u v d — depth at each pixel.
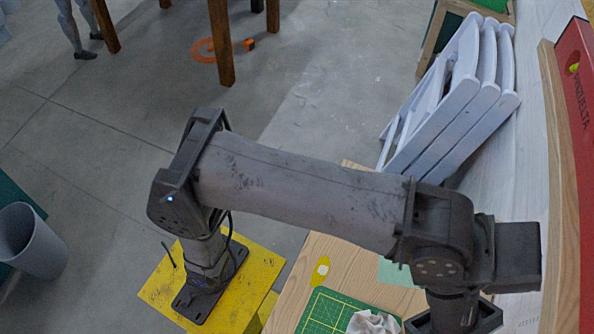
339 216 0.273
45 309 1.301
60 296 1.341
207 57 2.175
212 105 1.956
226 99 1.983
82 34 2.377
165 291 0.674
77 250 1.465
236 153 0.293
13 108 1.951
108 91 2.017
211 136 0.301
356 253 0.676
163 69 2.123
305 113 1.940
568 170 0.254
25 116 1.910
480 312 0.372
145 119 1.893
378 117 1.944
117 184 1.663
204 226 0.319
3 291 1.320
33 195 1.607
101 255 1.461
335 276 0.650
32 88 2.052
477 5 1.130
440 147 1.147
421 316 0.389
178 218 0.326
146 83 2.053
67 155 1.750
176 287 0.680
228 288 0.685
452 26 2.073
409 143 1.198
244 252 0.717
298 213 0.282
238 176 0.283
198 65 2.143
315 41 2.303
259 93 2.015
